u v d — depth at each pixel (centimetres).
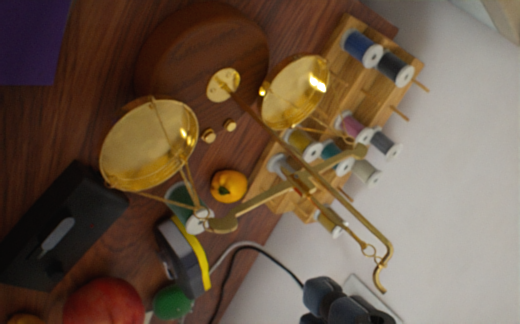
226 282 68.0
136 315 40.1
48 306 37.9
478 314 56.3
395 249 61.7
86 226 32.7
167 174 32.6
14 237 28.5
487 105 53.8
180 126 31.5
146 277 49.6
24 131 25.1
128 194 38.1
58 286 37.5
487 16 44.8
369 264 64.0
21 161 26.3
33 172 27.8
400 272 61.6
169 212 45.2
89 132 30.1
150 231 44.6
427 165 58.5
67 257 32.9
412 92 58.7
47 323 39.2
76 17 23.3
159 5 27.7
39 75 22.5
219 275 65.4
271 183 56.5
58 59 24.1
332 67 48.8
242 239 63.4
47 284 32.6
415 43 57.9
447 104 56.4
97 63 26.8
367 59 45.2
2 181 25.8
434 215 58.5
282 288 72.7
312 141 50.1
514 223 53.2
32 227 28.6
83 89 27.2
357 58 46.1
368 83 51.8
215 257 60.5
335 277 67.1
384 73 48.9
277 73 35.0
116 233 40.2
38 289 32.0
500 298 54.7
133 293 41.0
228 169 48.8
